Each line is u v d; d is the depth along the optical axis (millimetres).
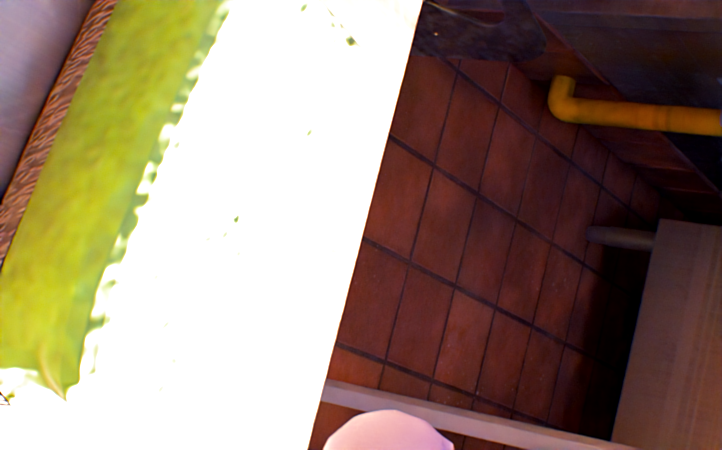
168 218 279
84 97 289
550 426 2709
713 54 2112
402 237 2166
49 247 274
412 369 2241
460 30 1497
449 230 2286
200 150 285
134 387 277
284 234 313
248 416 309
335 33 320
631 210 2917
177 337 286
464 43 1518
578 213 2699
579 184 2686
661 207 3056
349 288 2059
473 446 2450
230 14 288
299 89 311
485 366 2451
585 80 2378
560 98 2374
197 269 289
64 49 299
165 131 277
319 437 2040
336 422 2073
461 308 2352
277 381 317
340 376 2067
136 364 276
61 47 298
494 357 2476
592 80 2368
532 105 2481
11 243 282
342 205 331
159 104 279
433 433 144
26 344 271
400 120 2121
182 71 281
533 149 2505
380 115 405
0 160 288
